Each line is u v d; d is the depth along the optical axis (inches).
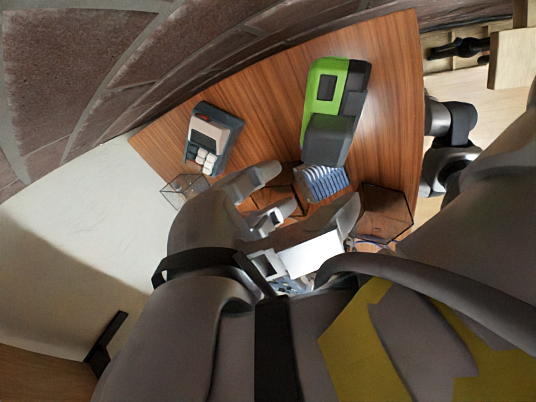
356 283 2.25
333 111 3.70
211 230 3.50
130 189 15.98
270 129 10.37
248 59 10.08
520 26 6.19
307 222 3.96
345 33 5.80
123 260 14.45
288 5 4.05
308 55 6.86
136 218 16.19
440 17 12.02
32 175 7.89
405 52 5.63
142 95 7.65
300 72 7.53
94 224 12.85
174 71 6.55
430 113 12.89
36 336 7.40
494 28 17.03
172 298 2.07
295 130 9.97
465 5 7.66
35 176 8.57
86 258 11.85
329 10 5.54
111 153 14.56
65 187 11.21
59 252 10.27
